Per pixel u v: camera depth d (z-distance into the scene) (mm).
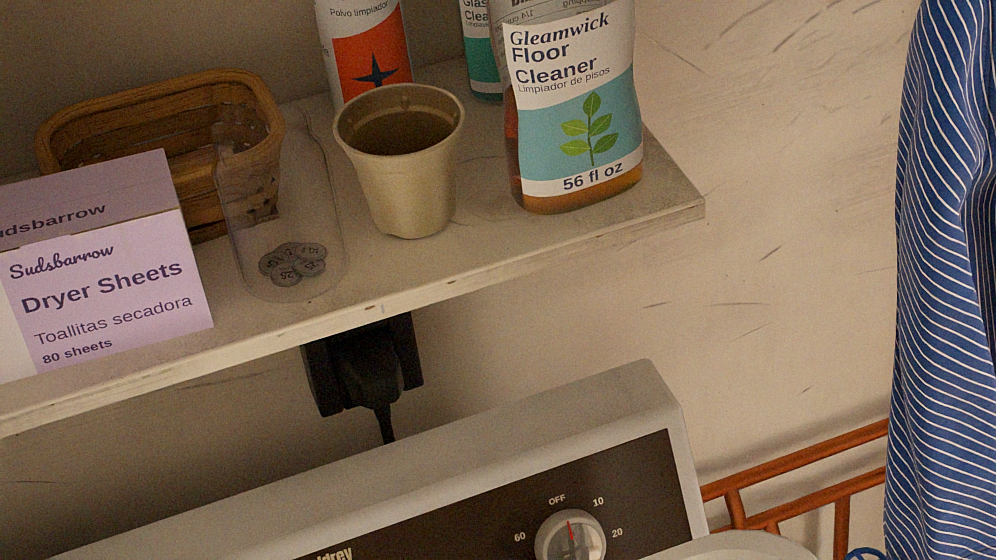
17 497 1458
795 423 1864
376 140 1203
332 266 1173
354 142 1181
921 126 996
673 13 1455
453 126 1183
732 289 1692
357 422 1578
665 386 1491
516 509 1430
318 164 1270
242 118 1252
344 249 1188
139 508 1525
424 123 1205
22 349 1079
